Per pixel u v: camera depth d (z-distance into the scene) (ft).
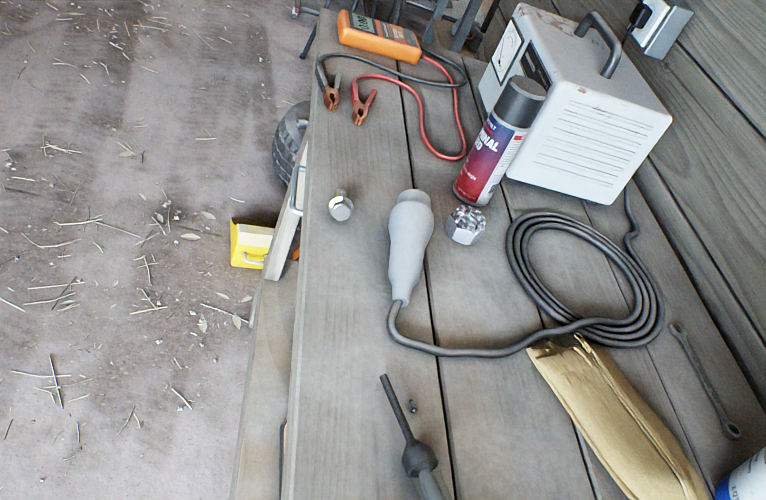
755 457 2.166
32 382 4.643
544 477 2.079
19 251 5.424
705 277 3.341
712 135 3.523
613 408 2.302
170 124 7.430
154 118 7.406
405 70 3.971
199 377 5.153
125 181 6.485
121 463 4.448
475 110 3.906
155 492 4.387
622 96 3.124
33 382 4.645
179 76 8.226
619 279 3.098
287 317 5.062
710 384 2.746
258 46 9.552
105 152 6.694
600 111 3.086
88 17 8.486
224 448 4.792
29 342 4.859
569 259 3.065
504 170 3.008
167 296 5.626
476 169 2.995
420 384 2.177
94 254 5.679
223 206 6.729
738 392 2.775
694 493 2.103
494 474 2.019
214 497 4.503
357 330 2.255
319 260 2.448
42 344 4.884
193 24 9.350
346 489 1.804
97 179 6.367
